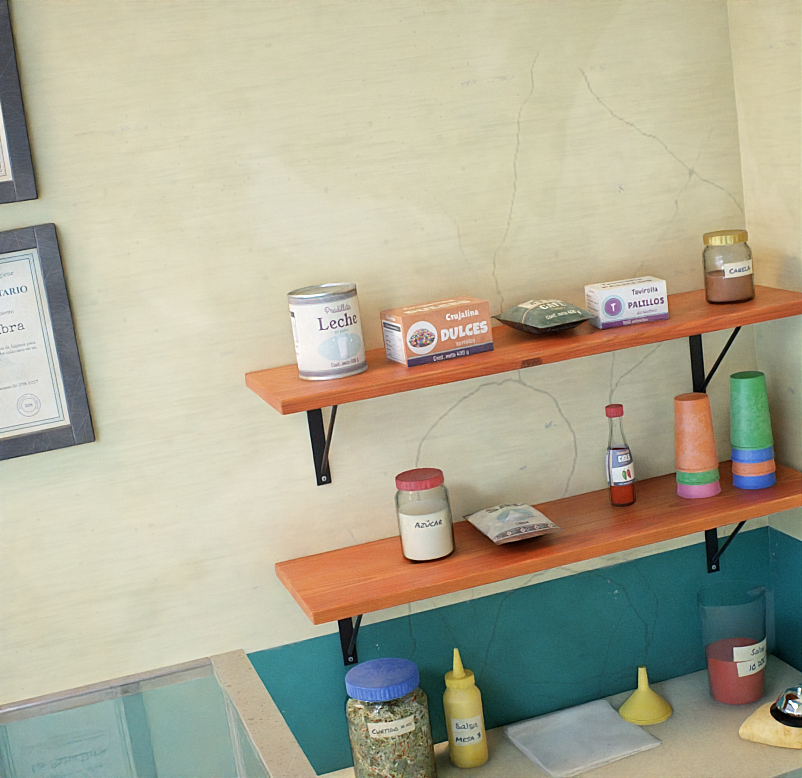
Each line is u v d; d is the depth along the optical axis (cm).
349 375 198.4
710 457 221.9
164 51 199.5
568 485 232.7
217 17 201.1
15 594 206.2
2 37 190.5
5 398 200.4
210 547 214.6
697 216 231.8
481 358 199.0
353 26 207.7
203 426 211.0
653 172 227.8
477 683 233.7
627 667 242.6
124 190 201.2
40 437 201.8
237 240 207.8
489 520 213.6
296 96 206.8
